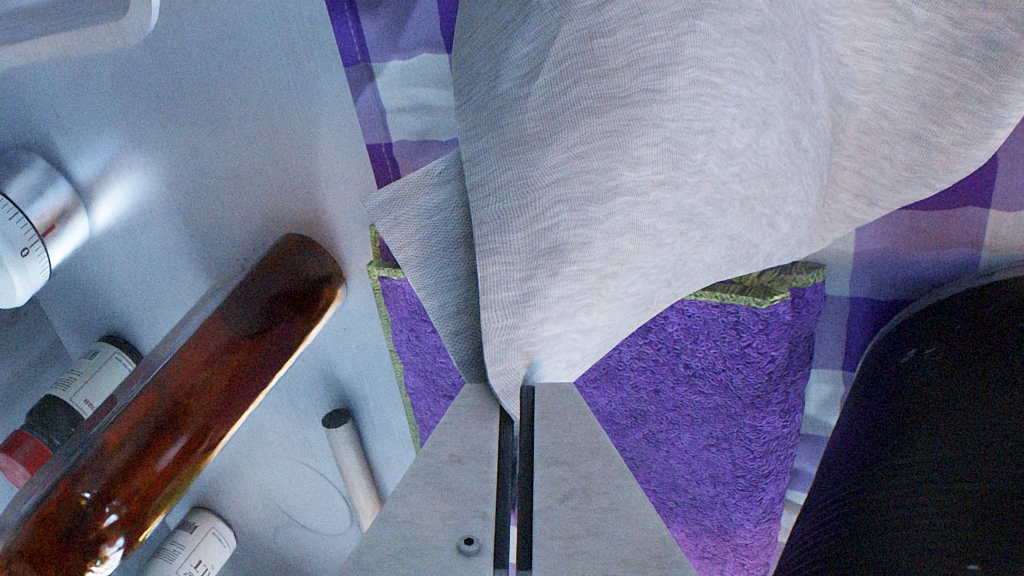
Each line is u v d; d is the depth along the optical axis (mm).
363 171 347
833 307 274
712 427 312
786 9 175
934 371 229
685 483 337
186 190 416
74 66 403
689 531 352
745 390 293
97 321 550
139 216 451
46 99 431
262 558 645
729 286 273
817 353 288
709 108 155
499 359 135
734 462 317
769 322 271
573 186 145
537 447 128
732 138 161
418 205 161
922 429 217
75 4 352
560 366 147
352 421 456
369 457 478
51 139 450
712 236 168
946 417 215
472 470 128
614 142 147
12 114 455
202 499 637
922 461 211
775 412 296
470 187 154
